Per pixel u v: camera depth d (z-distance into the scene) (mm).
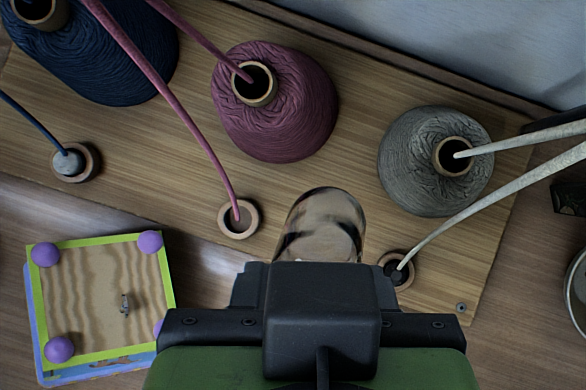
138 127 576
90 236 594
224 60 348
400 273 570
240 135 486
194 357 200
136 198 579
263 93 585
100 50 463
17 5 425
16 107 442
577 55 445
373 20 547
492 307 634
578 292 637
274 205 591
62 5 432
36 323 494
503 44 482
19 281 590
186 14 575
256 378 194
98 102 555
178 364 196
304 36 586
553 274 639
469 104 603
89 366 513
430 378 204
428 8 459
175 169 581
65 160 538
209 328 216
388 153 537
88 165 556
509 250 633
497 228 612
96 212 593
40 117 567
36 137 568
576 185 560
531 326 639
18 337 592
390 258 586
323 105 526
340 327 191
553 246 637
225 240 588
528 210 633
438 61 615
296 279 206
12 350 592
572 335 644
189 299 605
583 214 550
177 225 583
